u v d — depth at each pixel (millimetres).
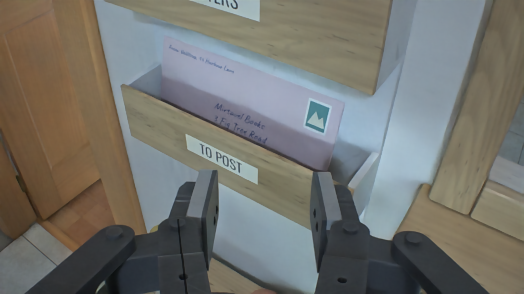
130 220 837
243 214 632
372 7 279
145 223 851
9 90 1485
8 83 1471
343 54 312
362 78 314
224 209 654
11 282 1642
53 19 1528
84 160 1931
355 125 421
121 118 679
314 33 316
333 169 470
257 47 354
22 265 1704
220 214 669
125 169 742
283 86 442
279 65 433
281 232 604
